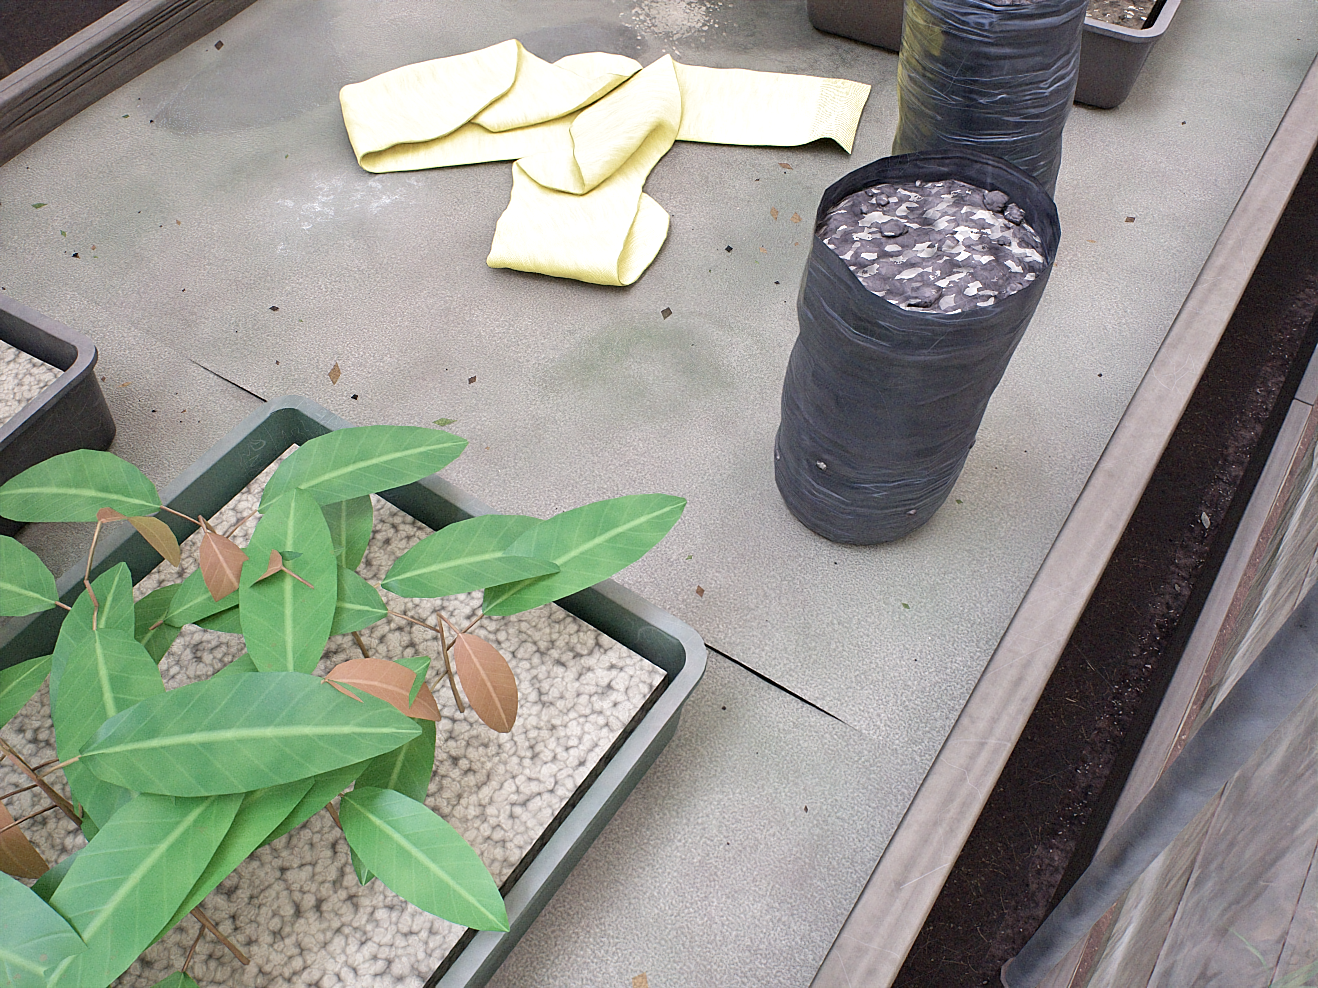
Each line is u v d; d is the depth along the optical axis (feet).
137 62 2.603
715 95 2.438
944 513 1.804
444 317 2.118
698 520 1.824
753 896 1.471
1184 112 2.410
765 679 1.900
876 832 1.519
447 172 2.363
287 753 1.124
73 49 2.481
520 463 1.908
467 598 1.562
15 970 1.021
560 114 2.406
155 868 1.076
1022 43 1.644
